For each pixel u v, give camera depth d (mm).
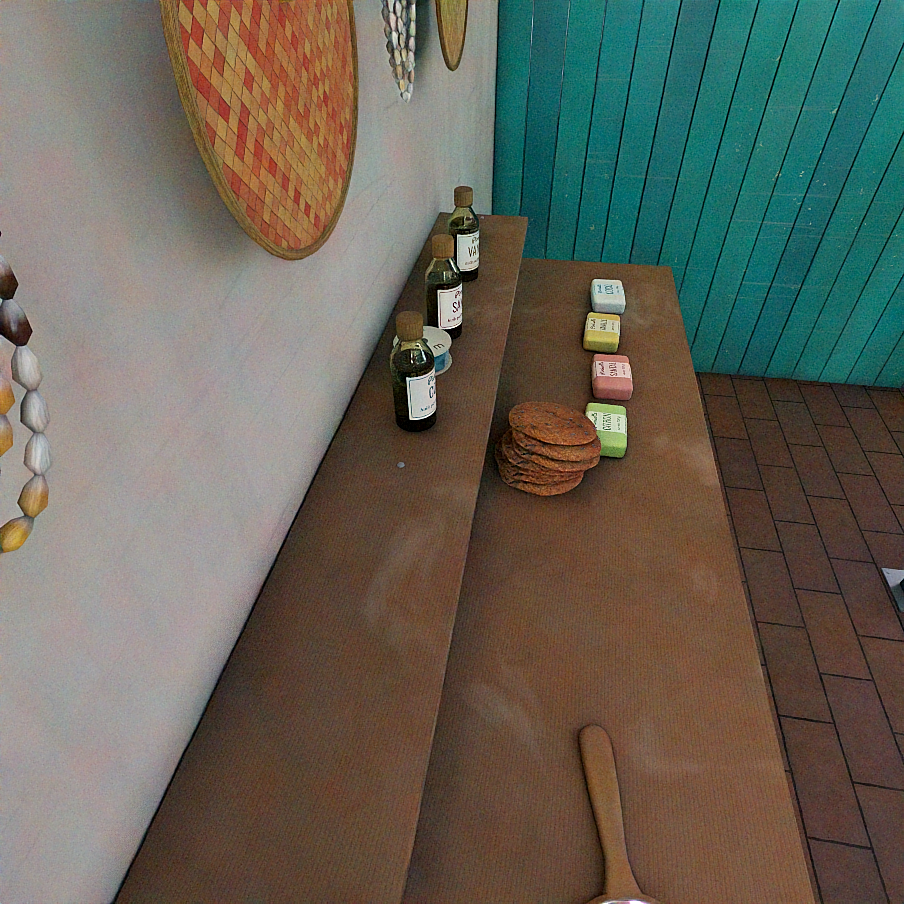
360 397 720
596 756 504
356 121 472
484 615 616
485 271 960
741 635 597
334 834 384
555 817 481
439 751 519
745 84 1733
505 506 726
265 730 432
